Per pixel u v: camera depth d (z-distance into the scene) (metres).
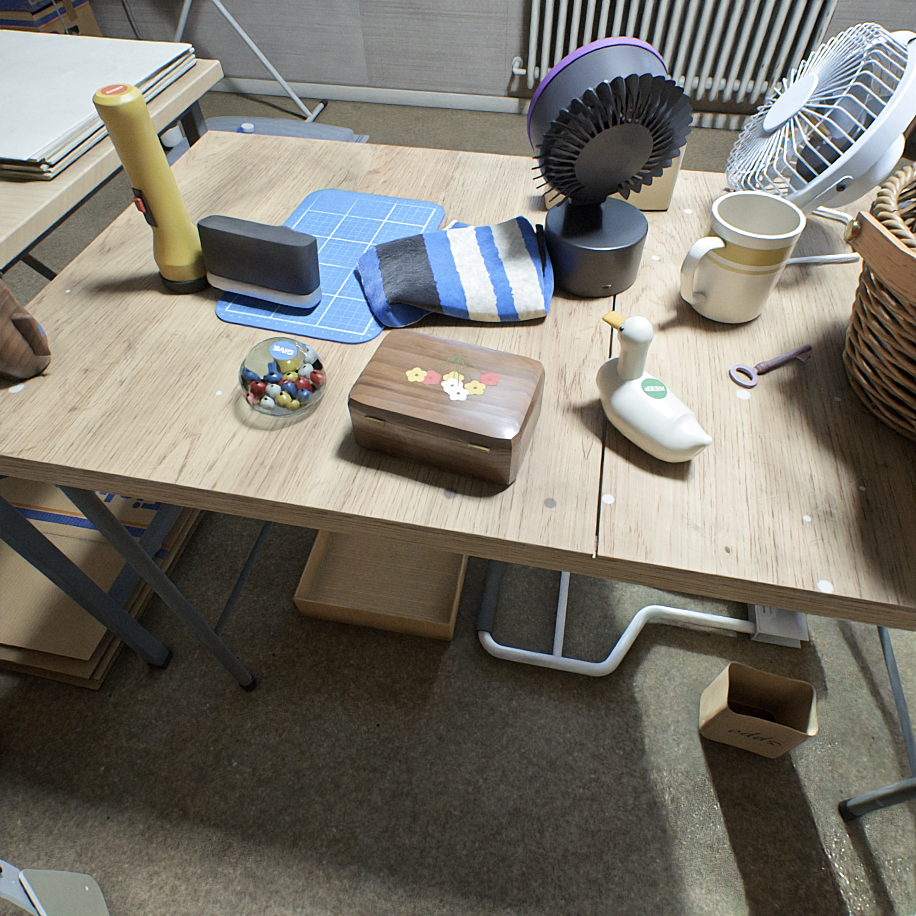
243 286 0.601
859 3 2.101
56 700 1.075
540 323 0.599
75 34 2.562
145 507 1.236
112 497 1.252
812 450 0.495
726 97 2.274
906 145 2.321
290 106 2.660
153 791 0.983
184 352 0.577
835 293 0.625
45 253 1.960
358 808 0.966
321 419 0.521
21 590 1.123
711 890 0.895
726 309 0.579
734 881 0.901
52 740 1.034
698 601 1.182
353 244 0.685
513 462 0.452
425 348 0.489
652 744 1.021
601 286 0.611
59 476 0.509
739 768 0.996
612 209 0.624
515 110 2.580
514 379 0.465
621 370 0.477
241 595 1.199
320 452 0.498
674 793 0.974
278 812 0.963
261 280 0.591
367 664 1.110
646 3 2.103
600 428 0.512
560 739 1.027
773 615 1.121
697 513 0.457
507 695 1.073
